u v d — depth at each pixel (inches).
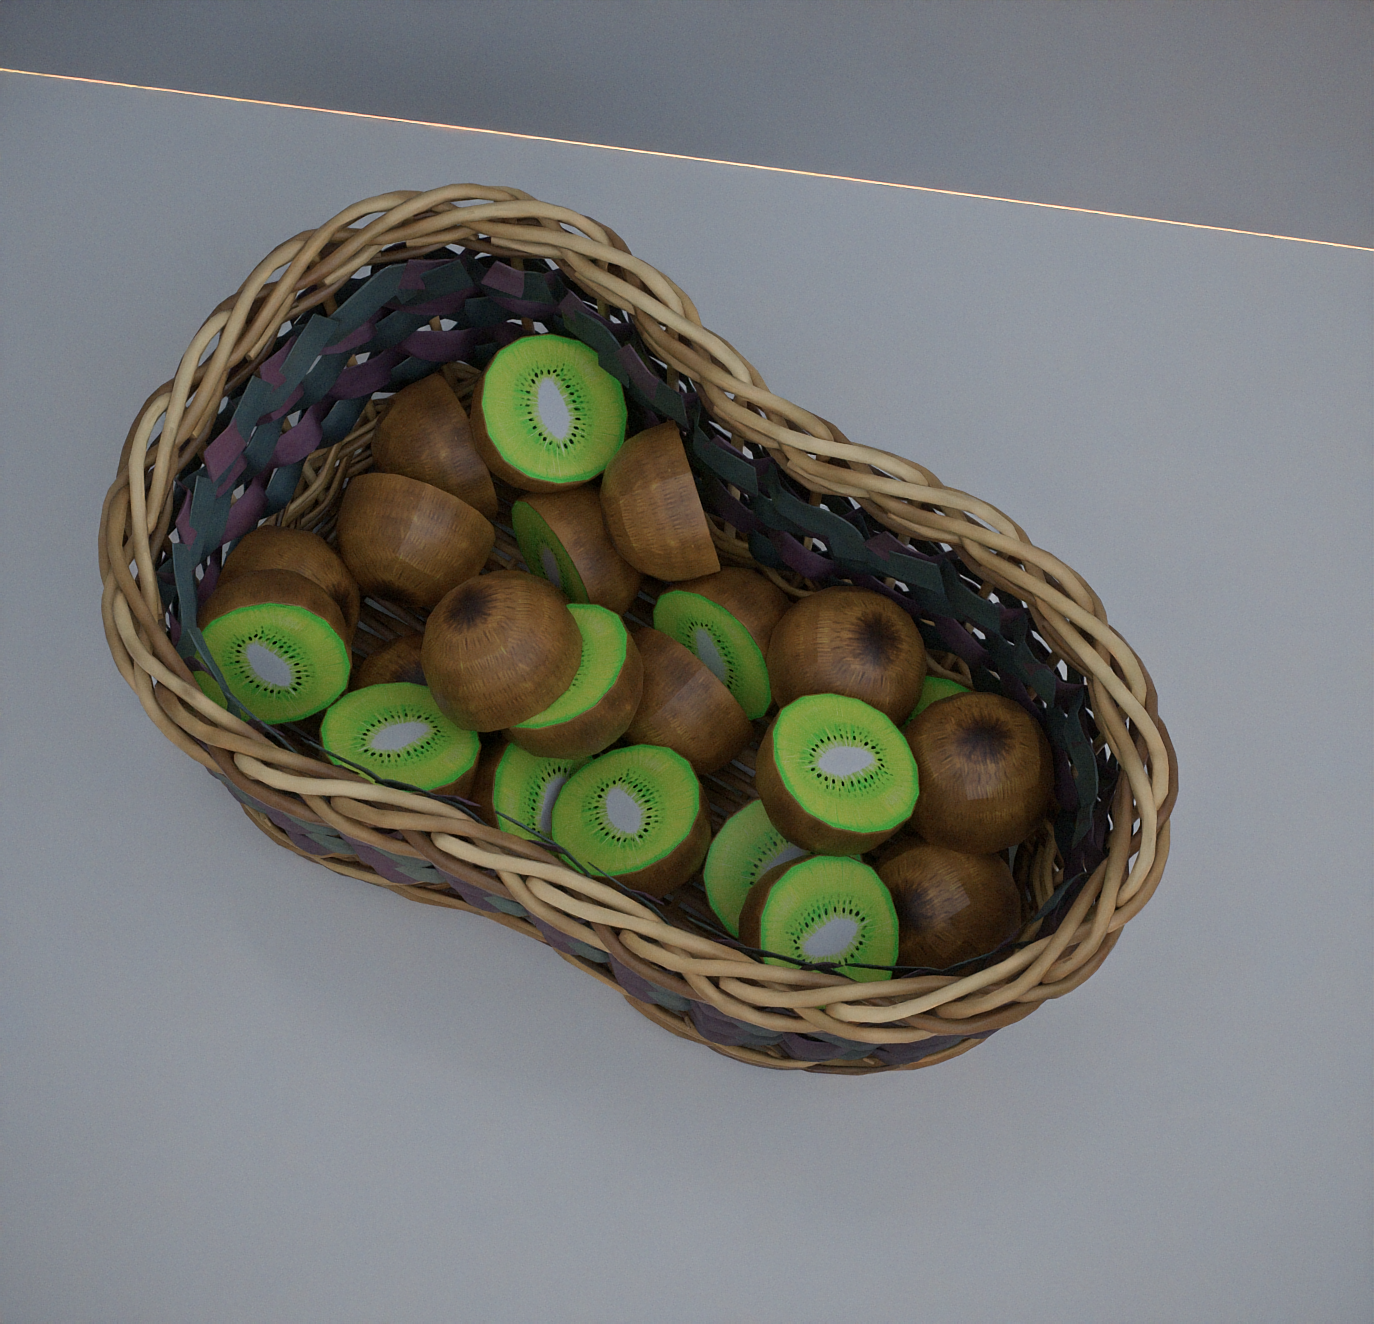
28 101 59.72
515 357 54.18
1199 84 54.71
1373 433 57.24
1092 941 48.82
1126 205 58.29
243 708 50.91
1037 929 53.46
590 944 49.46
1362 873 54.79
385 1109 53.85
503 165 59.14
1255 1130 53.48
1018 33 54.23
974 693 52.98
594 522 54.30
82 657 56.37
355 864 53.78
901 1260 52.93
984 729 52.19
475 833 49.55
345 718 53.07
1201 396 57.51
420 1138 53.69
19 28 58.62
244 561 54.21
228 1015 54.38
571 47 56.58
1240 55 53.81
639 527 53.06
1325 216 57.61
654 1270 52.95
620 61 56.73
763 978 48.83
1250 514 56.81
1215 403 57.47
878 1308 52.70
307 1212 53.34
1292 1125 53.50
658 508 52.89
